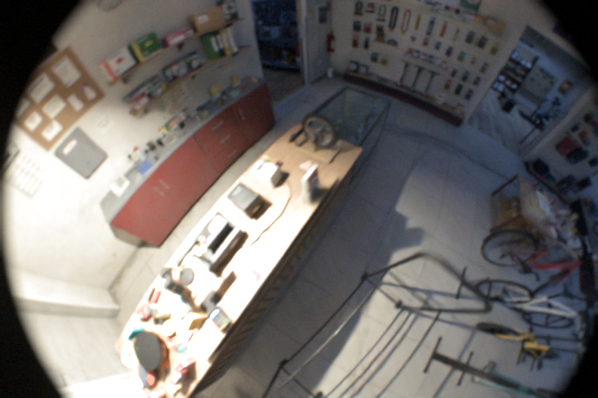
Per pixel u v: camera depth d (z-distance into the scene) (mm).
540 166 2173
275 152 1402
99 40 621
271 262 865
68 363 543
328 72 3742
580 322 1021
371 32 2640
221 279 962
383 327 1557
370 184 2339
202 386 837
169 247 1986
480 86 2275
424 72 2785
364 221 2100
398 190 2288
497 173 2439
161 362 647
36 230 687
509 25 1201
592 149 1220
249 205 1039
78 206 1070
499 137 2950
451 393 1124
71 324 843
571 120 1341
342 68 3734
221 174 2468
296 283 1800
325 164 1329
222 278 965
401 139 2755
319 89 3546
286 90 3568
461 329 1447
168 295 903
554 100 3005
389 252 1917
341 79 3800
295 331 1576
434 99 3028
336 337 1539
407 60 2782
